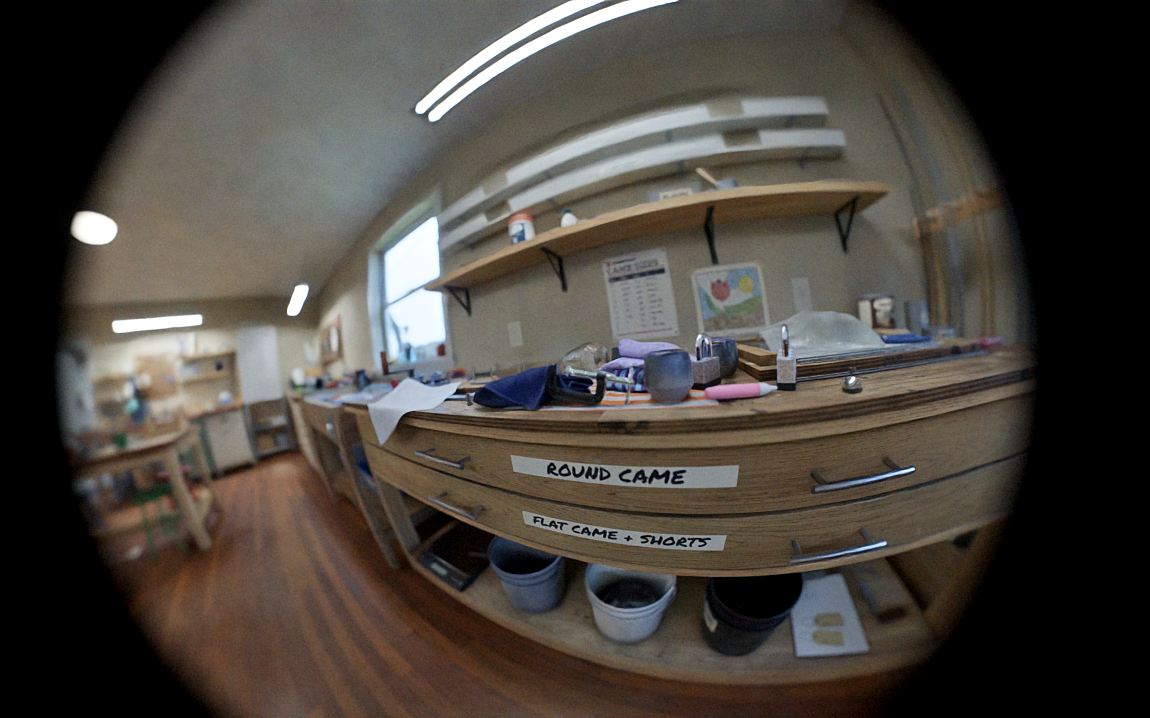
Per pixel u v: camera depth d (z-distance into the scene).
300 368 2.847
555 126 0.911
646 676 0.329
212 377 1.545
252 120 0.371
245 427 1.751
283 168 0.780
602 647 0.405
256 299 2.171
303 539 0.865
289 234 1.425
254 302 2.145
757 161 0.556
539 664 0.424
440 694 0.290
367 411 0.634
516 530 0.443
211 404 1.399
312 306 3.055
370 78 0.550
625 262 0.873
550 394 0.378
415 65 0.577
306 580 0.590
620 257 0.879
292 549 0.752
